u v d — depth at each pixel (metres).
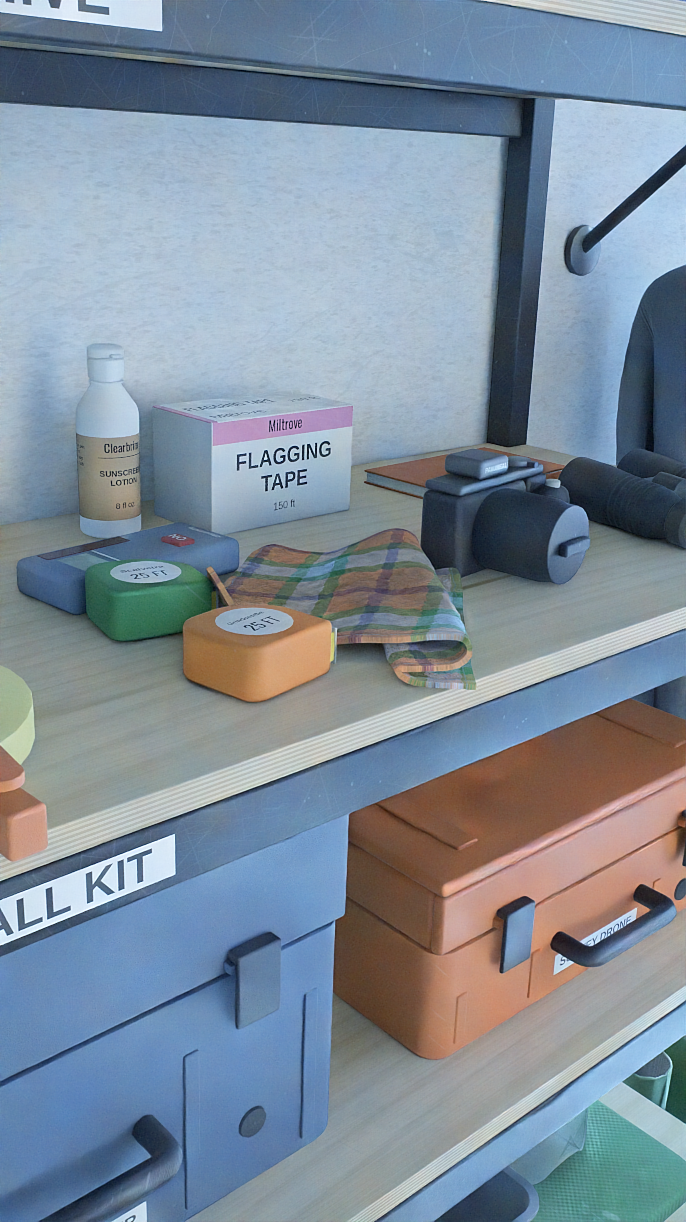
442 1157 0.893
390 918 0.977
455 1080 0.967
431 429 1.397
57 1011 0.698
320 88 1.135
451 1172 0.904
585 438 1.596
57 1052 0.707
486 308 1.403
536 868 0.998
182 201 1.099
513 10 0.626
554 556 0.912
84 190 1.033
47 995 0.690
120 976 0.723
